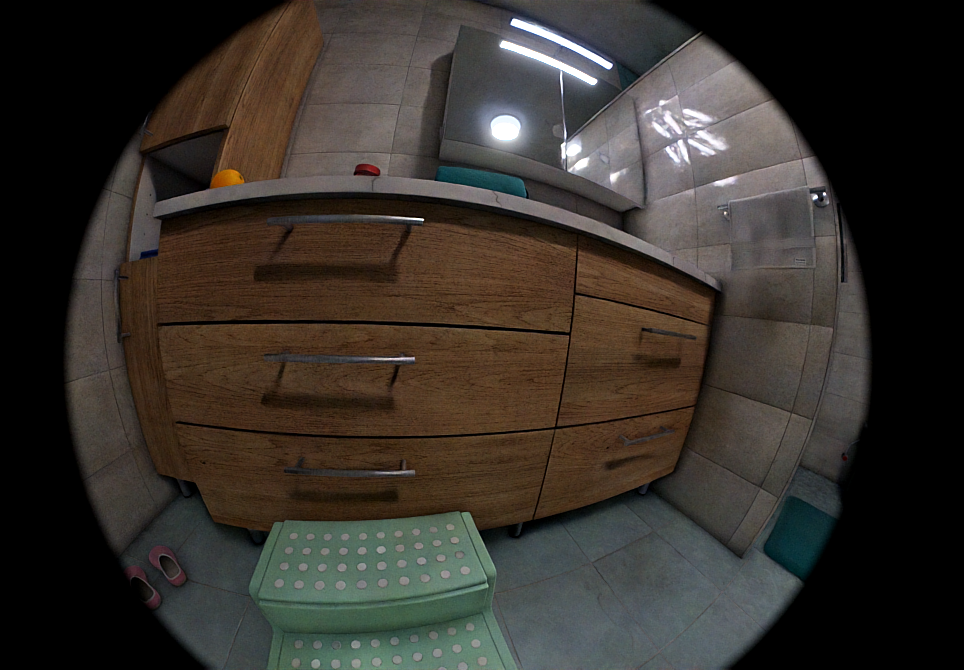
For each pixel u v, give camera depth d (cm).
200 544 35.4
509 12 55.9
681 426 65.1
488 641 25.7
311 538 31.9
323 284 33.6
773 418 38.7
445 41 57.7
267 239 29.5
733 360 52.8
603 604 38.1
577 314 45.1
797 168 21.5
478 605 30.0
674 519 61.3
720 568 36.9
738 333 51.0
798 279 30.6
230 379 32.1
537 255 40.7
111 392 26.9
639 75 78.4
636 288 47.8
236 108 28.8
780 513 45.0
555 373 46.6
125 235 25.9
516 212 36.6
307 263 32.2
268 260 30.3
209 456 32.9
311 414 37.1
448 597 27.1
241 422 33.9
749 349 47.4
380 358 34.1
